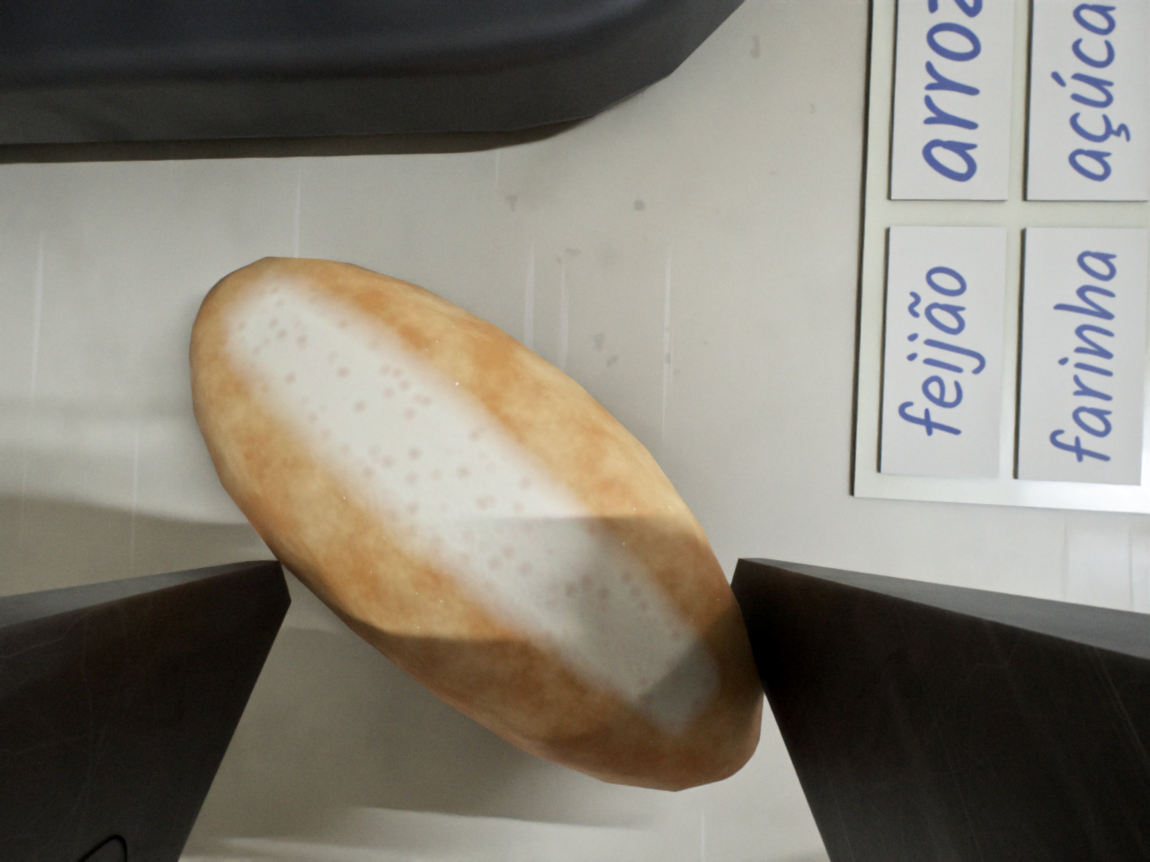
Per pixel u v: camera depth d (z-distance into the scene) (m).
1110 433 0.125
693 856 0.134
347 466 0.096
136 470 0.150
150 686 0.072
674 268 0.138
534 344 0.141
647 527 0.100
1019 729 0.052
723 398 0.136
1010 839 0.053
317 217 0.147
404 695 0.142
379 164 0.146
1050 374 0.127
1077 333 0.126
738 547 0.134
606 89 0.123
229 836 0.145
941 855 0.061
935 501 0.130
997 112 0.129
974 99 0.130
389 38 0.109
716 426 0.136
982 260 0.129
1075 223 0.128
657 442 0.137
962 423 0.128
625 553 0.098
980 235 0.129
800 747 0.091
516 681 0.092
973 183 0.129
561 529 0.096
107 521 0.151
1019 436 0.127
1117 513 0.126
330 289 0.108
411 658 0.095
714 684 0.099
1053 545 0.128
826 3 0.136
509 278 0.142
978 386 0.128
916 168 0.131
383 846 0.141
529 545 0.094
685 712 0.098
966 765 0.058
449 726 0.140
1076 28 0.128
